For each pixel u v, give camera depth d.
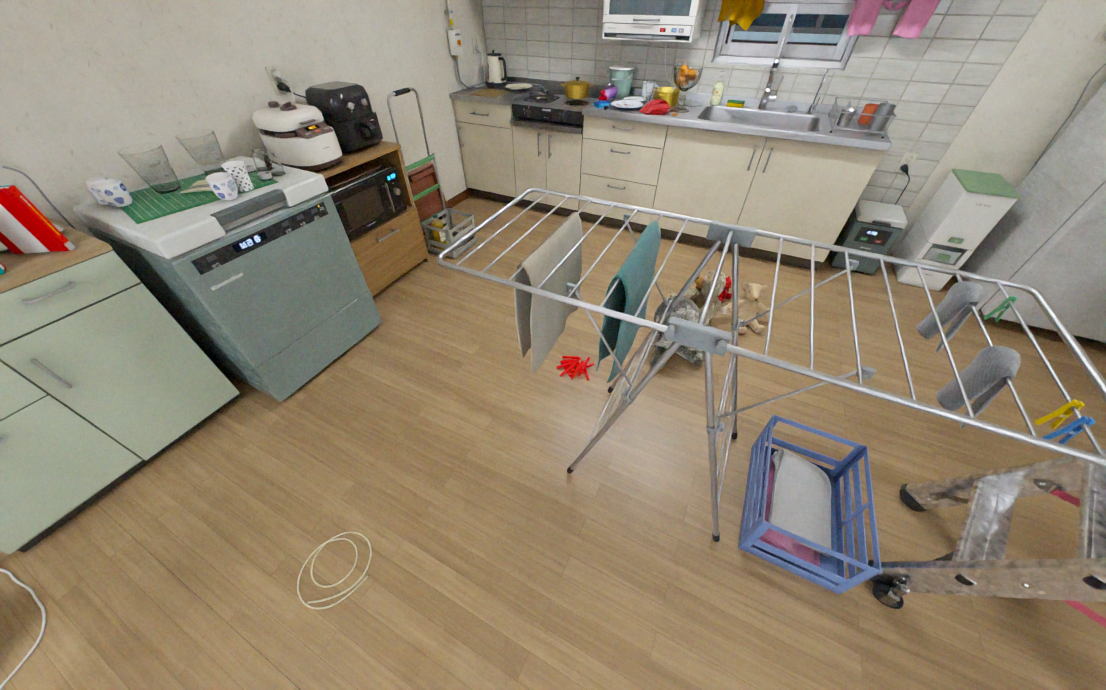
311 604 1.256
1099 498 0.964
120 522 1.451
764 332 2.212
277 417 1.798
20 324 1.169
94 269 1.273
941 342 0.966
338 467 1.611
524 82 3.247
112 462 1.473
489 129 3.079
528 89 3.118
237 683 1.115
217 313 1.469
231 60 1.779
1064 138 2.057
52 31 1.328
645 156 2.666
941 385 1.916
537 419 1.781
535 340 1.187
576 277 1.385
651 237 1.156
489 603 1.255
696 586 1.287
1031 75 2.046
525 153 3.066
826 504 1.430
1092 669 1.126
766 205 2.512
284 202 1.583
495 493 1.525
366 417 1.795
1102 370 1.983
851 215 2.602
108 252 1.290
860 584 1.288
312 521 1.450
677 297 1.378
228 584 1.299
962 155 2.346
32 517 1.322
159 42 1.560
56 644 1.184
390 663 1.146
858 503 1.328
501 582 1.299
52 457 1.321
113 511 1.482
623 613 1.233
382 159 2.365
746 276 2.631
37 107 1.348
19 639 1.193
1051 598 0.921
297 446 1.685
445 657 1.155
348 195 2.056
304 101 2.109
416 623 1.217
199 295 1.399
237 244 1.457
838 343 2.141
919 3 2.013
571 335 2.203
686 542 1.388
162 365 1.520
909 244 2.581
